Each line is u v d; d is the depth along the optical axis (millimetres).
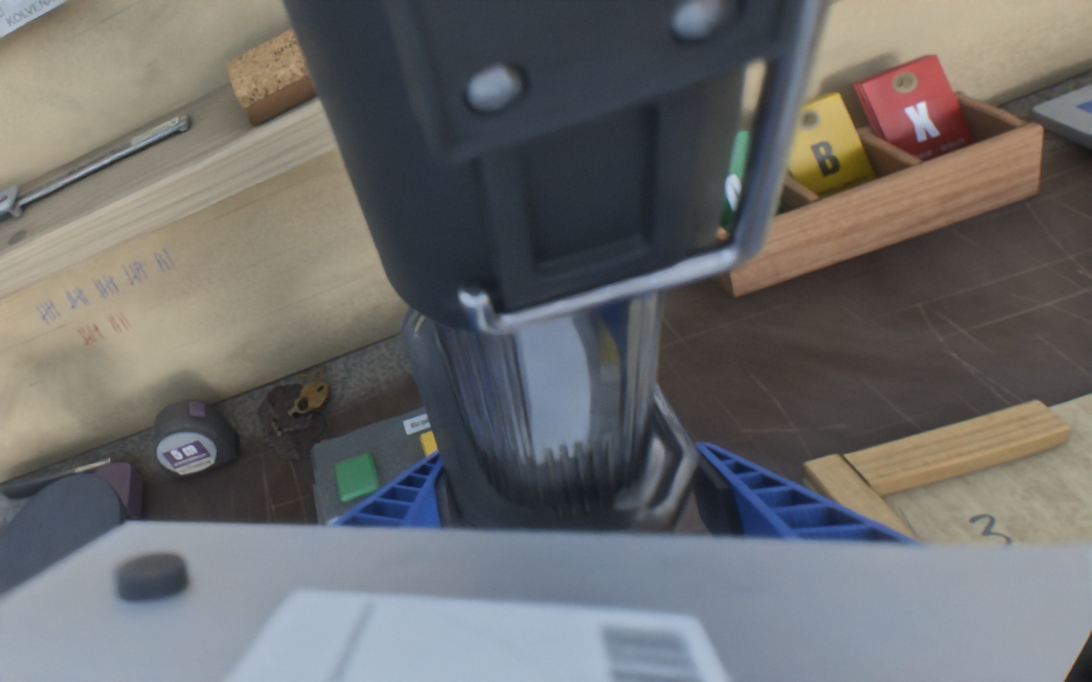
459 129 53
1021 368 429
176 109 563
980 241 497
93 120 570
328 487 525
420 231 72
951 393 437
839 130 536
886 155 518
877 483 399
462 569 51
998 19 533
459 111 52
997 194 502
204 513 636
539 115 53
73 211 507
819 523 102
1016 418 390
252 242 633
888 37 540
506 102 52
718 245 71
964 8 529
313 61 63
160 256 640
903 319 482
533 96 52
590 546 53
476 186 63
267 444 662
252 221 621
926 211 509
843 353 483
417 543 58
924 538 383
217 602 51
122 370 712
